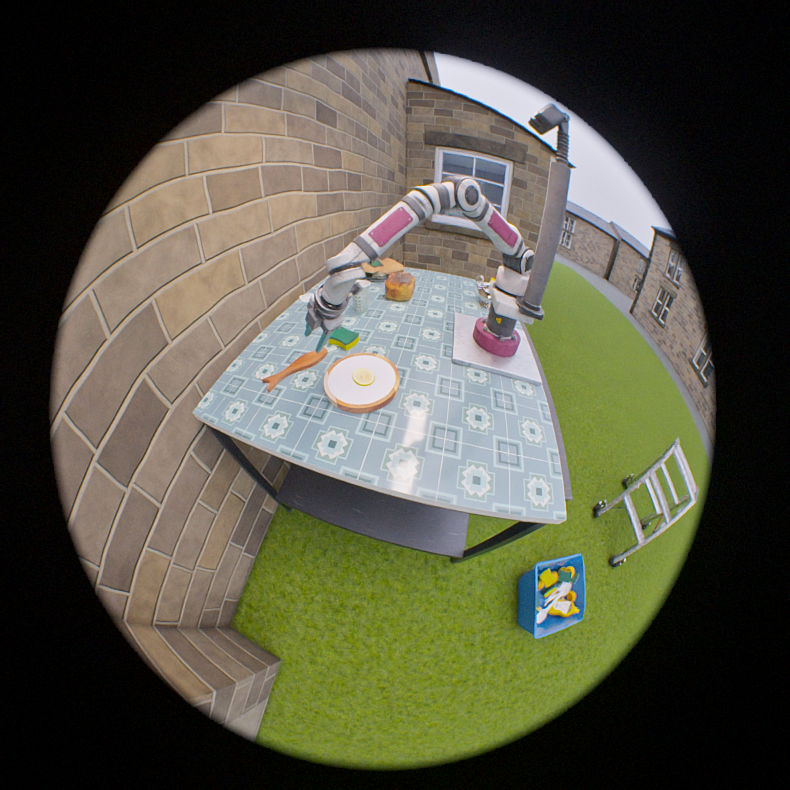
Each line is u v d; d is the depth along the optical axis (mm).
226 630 623
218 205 408
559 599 752
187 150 172
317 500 1019
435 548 877
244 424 505
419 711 464
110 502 243
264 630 730
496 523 1131
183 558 504
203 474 643
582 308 3655
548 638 614
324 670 630
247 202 511
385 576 983
